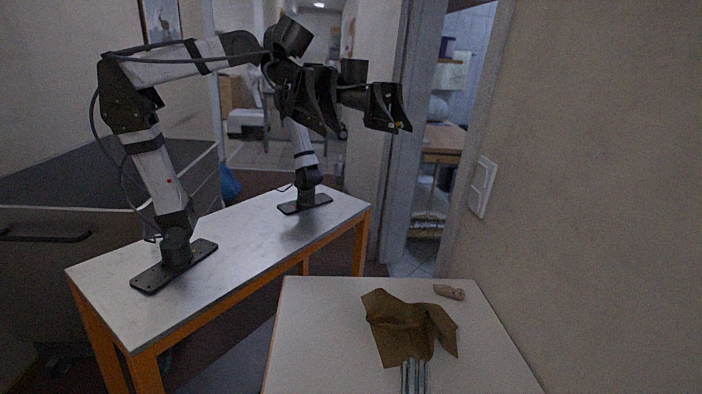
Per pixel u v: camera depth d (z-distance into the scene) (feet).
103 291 2.168
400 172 6.381
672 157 1.255
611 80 1.542
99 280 2.258
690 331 1.166
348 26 23.861
